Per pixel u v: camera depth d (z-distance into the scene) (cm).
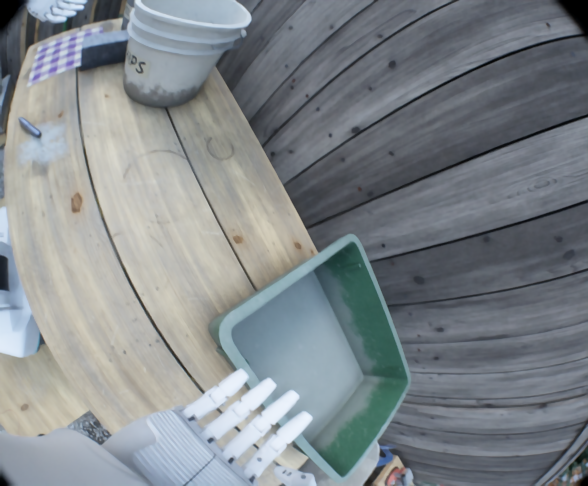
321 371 51.0
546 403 26.9
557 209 21.1
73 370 21.7
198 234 41.4
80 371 22.5
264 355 43.5
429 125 33.5
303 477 8.9
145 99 35.6
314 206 61.7
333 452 38.4
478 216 34.3
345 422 46.1
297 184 62.3
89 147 29.3
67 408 52.7
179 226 39.4
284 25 38.5
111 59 29.7
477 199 33.2
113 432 22.2
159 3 21.8
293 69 44.9
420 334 55.1
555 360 25.5
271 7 36.7
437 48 23.9
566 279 22.2
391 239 50.4
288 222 55.4
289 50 42.3
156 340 32.5
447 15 17.9
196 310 38.2
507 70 17.3
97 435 57.5
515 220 28.8
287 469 10.6
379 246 53.5
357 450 36.6
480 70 21.1
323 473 86.0
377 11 25.5
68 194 26.3
